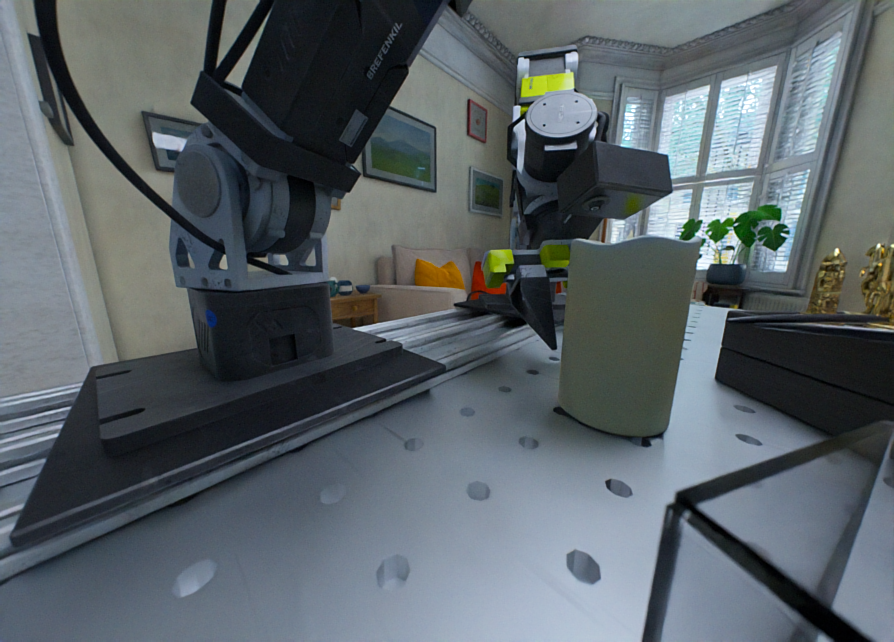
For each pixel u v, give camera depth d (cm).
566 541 11.9
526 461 16.5
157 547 11.5
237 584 10.3
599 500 13.9
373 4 14.0
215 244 17.0
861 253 195.2
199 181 16.7
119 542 11.7
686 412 21.8
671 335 17.3
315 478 15.1
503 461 16.5
